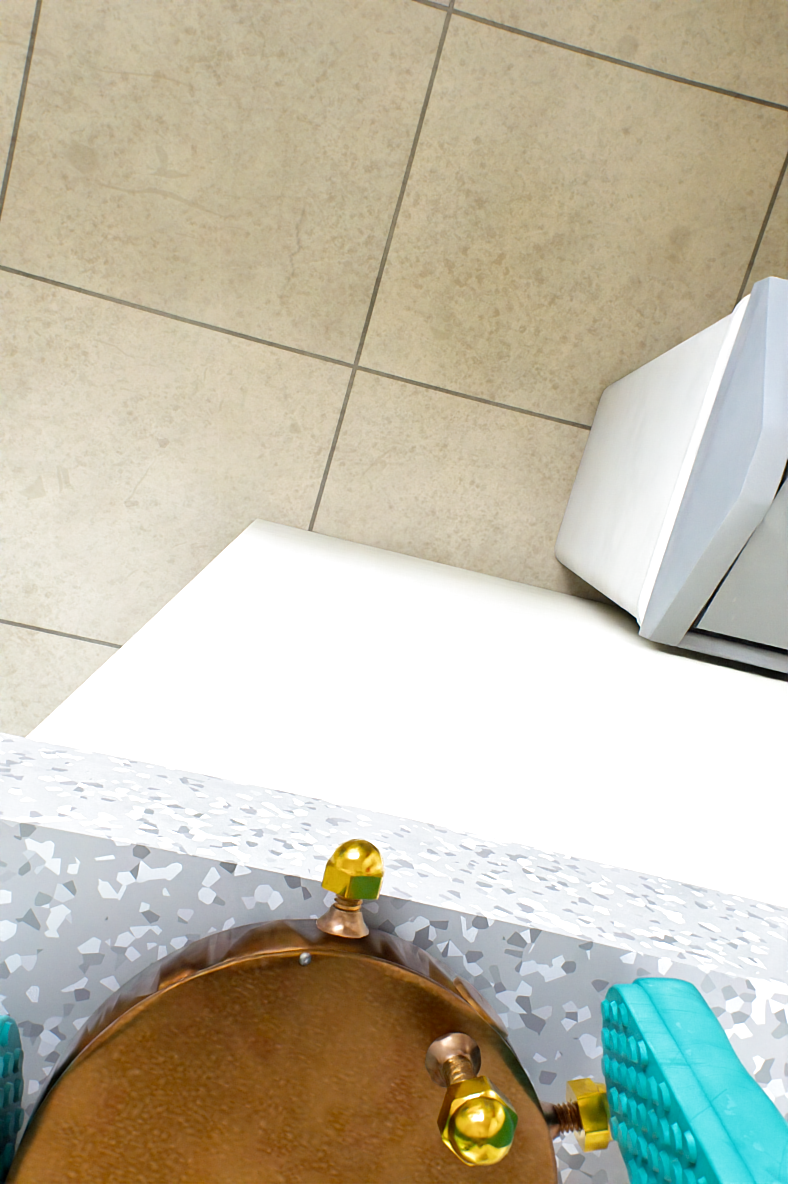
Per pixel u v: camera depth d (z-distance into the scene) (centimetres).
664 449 77.6
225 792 19.2
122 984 16.1
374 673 34.9
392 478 106.3
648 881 20.3
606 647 63.3
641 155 104.4
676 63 103.7
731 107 104.6
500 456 106.8
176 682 26.7
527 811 22.9
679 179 105.0
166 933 16.1
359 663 36.1
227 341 103.5
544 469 107.3
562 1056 16.8
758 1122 12.3
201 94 100.8
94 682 24.8
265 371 104.1
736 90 104.4
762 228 106.1
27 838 15.8
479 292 104.8
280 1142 14.5
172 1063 14.3
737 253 106.2
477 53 102.2
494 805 22.7
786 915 20.6
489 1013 15.1
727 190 105.4
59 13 99.3
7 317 101.8
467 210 103.8
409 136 102.6
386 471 106.2
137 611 106.0
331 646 38.2
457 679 37.9
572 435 107.1
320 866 16.8
